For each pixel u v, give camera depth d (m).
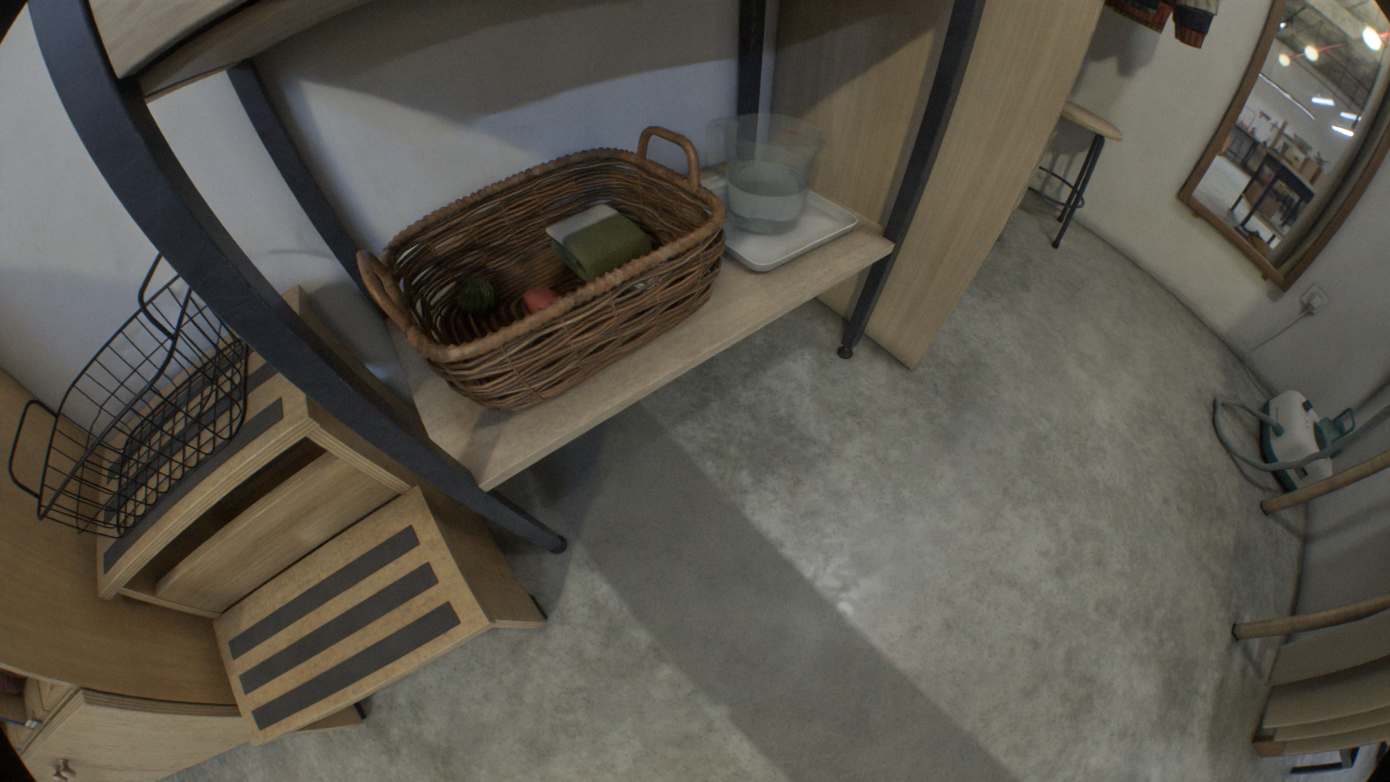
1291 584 0.393
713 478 0.683
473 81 0.373
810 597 0.572
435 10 0.281
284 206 0.324
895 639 0.527
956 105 0.426
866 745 0.437
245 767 0.290
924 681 0.485
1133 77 0.705
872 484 0.671
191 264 0.103
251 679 0.264
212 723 0.204
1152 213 0.931
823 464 0.694
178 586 0.236
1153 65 0.620
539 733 0.450
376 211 0.412
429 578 0.370
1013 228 1.123
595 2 0.373
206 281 0.113
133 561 0.171
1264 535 0.498
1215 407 0.722
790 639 0.537
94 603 0.129
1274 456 0.571
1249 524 0.527
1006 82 0.353
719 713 0.477
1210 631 0.417
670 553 0.613
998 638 0.509
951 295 0.625
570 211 0.540
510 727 0.451
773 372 0.801
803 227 0.575
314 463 0.328
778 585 0.584
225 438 0.244
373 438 0.245
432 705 0.456
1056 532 0.599
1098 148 0.792
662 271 0.372
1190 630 0.434
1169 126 0.707
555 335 0.340
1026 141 0.385
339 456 0.329
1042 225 1.153
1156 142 0.779
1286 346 0.641
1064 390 0.772
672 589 0.582
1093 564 0.556
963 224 0.534
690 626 0.551
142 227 0.076
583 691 0.492
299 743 0.363
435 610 0.352
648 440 0.722
